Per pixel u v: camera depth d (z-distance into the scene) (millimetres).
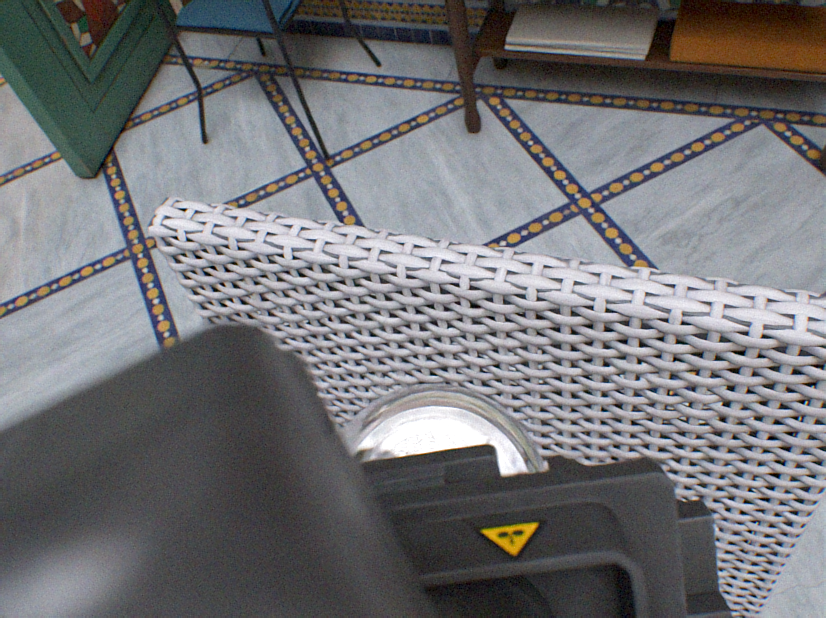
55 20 1759
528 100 1860
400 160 1814
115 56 1990
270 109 2001
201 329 52
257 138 1943
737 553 606
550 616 148
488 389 545
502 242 1619
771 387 493
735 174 1620
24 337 1683
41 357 1643
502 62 1922
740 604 681
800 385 435
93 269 1769
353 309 522
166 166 1936
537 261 458
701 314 423
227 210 532
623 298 436
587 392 565
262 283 538
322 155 1869
